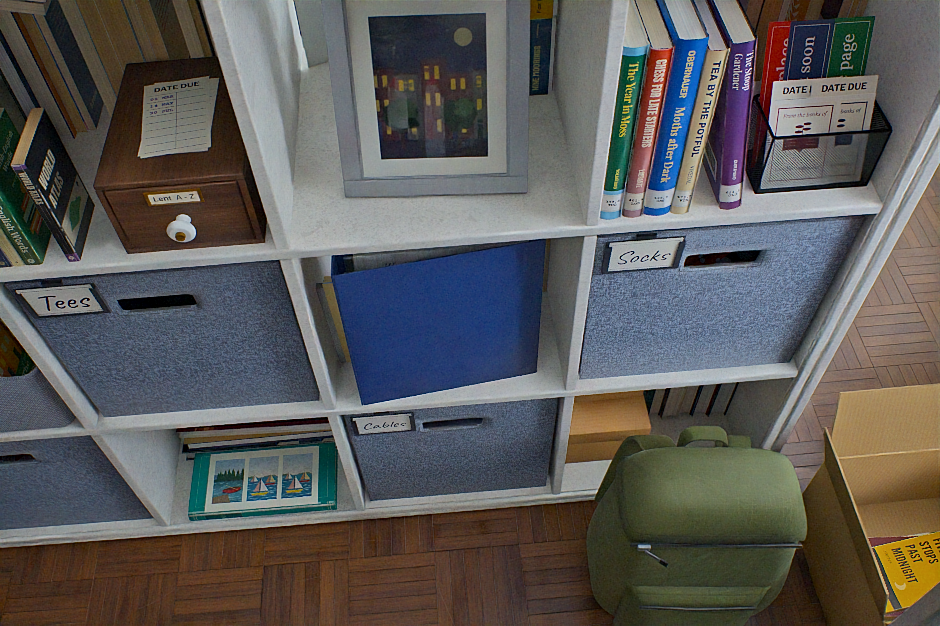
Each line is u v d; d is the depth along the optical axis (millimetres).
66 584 1490
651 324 1156
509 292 1100
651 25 821
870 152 951
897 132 935
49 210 894
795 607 1427
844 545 1322
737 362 1253
